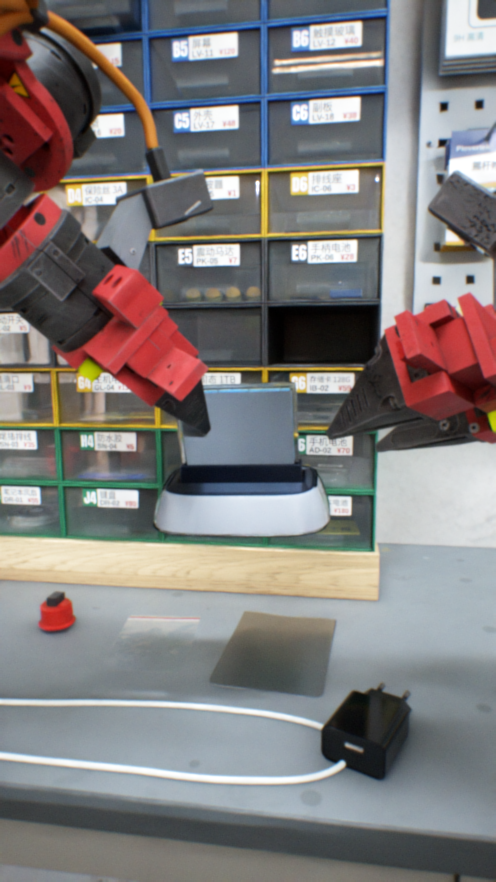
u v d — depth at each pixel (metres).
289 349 0.754
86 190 0.587
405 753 0.378
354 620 0.561
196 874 0.369
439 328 0.271
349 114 0.539
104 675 0.470
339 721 0.371
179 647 0.513
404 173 0.708
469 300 0.262
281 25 0.535
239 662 0.484
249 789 0.348
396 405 0.280
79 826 0.351
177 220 0.344
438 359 0.260
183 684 0.457
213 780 0.353
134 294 0.281
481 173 0.627
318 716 0.416
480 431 0.351
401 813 0.329
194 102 0.558
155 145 0.340
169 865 0.371
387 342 0.281
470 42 0.608
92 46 0.301
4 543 0.657
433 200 0.308
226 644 0.518
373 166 0.544
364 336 0.738
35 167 0.327
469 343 0.262
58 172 0.325
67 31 0.288
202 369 0.273
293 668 0.475
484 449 0.746
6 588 0.642
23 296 0.299
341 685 0.454
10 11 0.258
